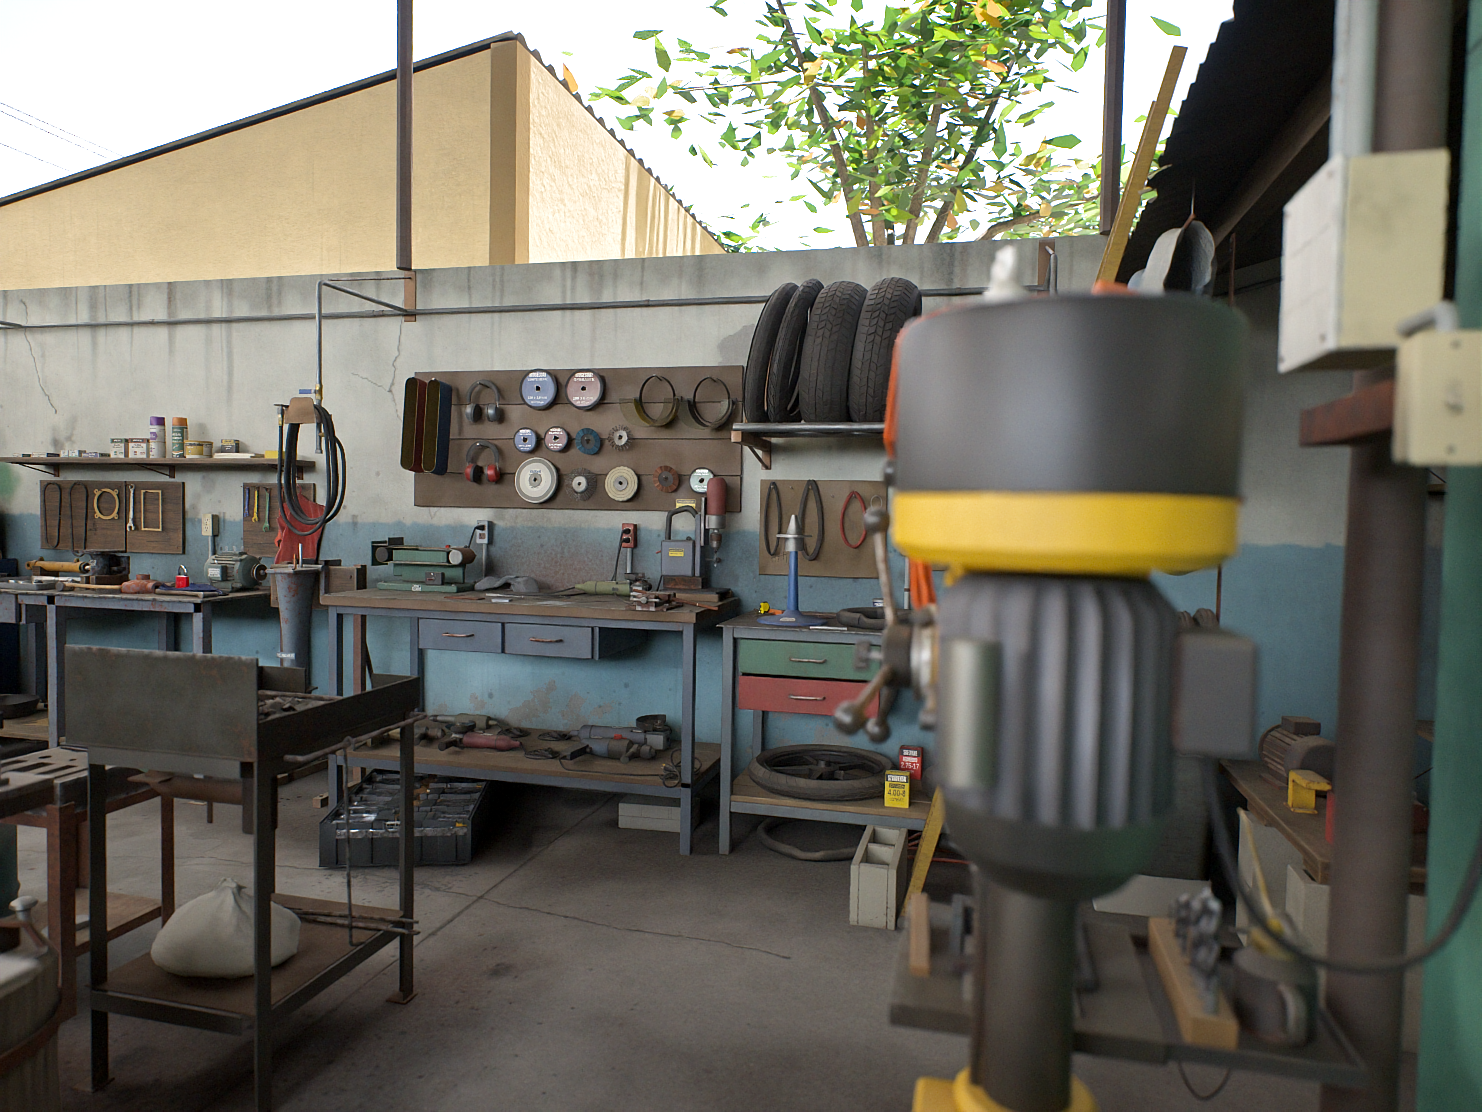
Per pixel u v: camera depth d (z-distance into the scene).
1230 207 2.442
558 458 4.178
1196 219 2.655
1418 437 0.770
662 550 3.915
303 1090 2.037
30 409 4.928
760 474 3.977
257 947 1.902
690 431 4.023
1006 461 0.624
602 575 4.170
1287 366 0.993
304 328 4.501
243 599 4.642
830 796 3.356
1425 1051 1.076
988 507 0.631
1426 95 0.999
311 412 3.671
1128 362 0.599
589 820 3.828
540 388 4.149
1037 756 0.654
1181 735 0.669
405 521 4.404
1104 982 1.073
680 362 4.046
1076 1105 0.896
